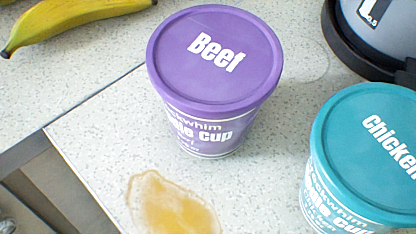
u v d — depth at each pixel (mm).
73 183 554
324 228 316
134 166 365
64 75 415
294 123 390
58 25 420
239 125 309
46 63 423
